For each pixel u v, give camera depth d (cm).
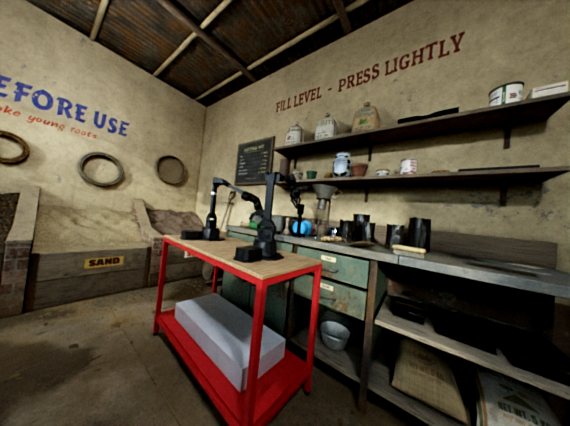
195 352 100.2
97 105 229.5
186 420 81.1
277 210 221.8
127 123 253.6
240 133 276.5
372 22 171.3
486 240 115.1
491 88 121.2
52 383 91.0
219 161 304.1
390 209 150.5
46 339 117.9
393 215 148.9
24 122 188.4
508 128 114.8
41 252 149.6
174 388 94.8
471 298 119.1
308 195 197.7
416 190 141.1
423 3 148.1
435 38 141.5
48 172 202.5
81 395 86.8
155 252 208.0
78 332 126.9
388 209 151.4
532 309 104.4
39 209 193.7
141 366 105.6
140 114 264.7
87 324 135.8
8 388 86.6
